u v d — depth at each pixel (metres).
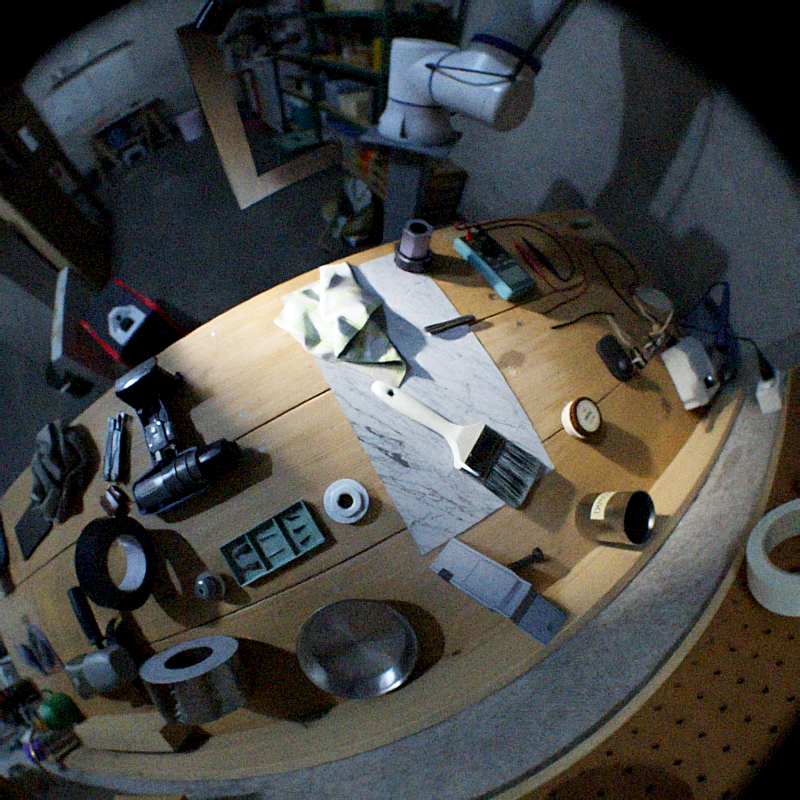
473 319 0.431
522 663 0.256
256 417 0.399
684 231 0.455
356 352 0.408
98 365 1.186
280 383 0.408
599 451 0.400
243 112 1.971
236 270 1.464
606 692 0.160
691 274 0.527
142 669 0.238
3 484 1.214
